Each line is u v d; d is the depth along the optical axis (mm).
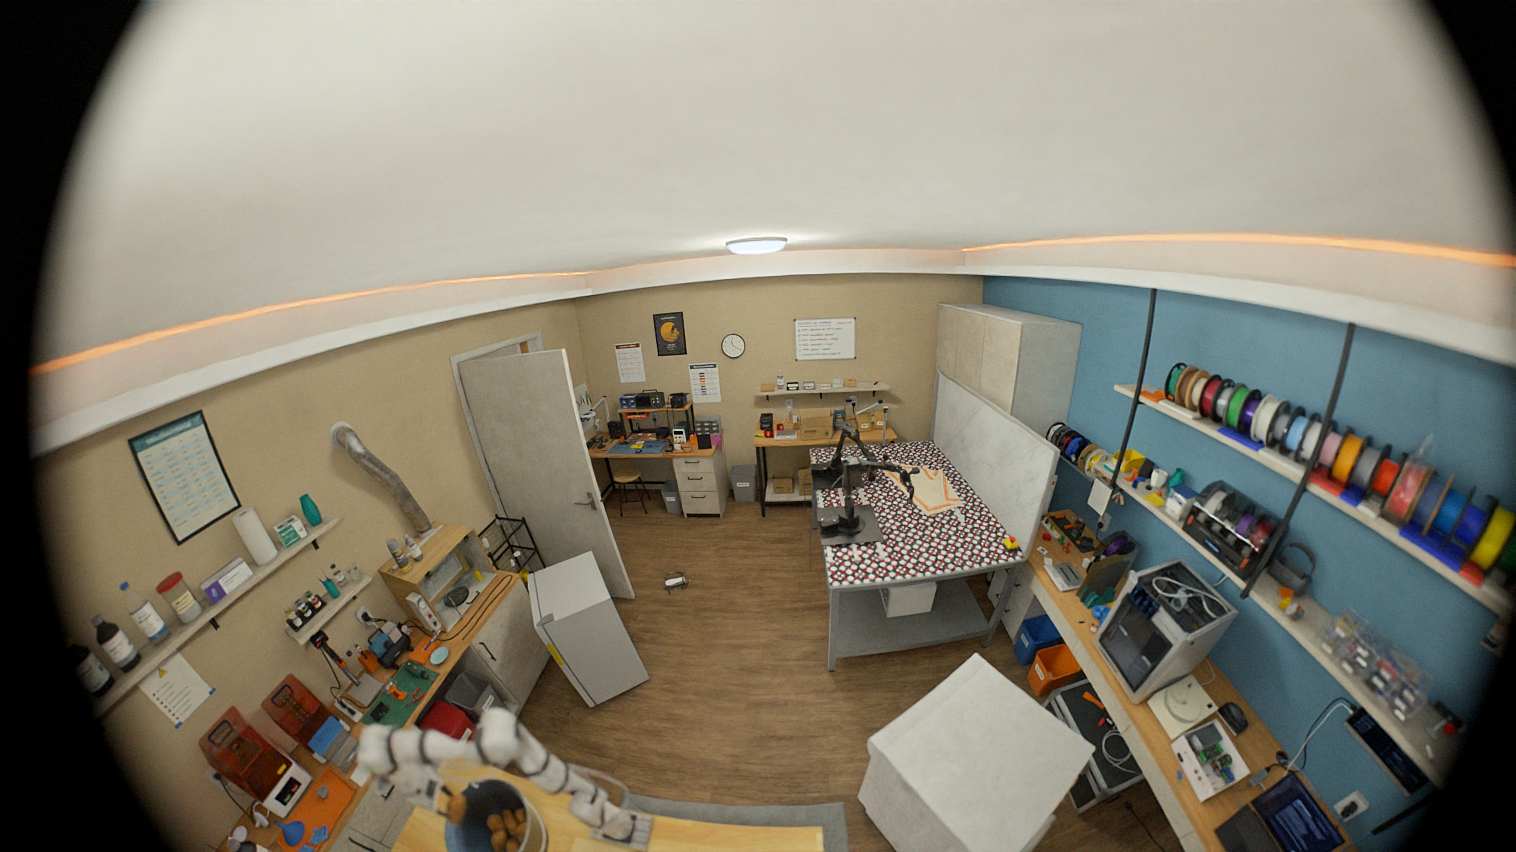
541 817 699
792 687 1975
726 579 2939
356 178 250
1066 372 2175
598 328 3711
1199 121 216
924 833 785
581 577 1847
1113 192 584
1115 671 1043
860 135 486
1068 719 1221
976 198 870
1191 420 1053
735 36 233
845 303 3588
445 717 1143
